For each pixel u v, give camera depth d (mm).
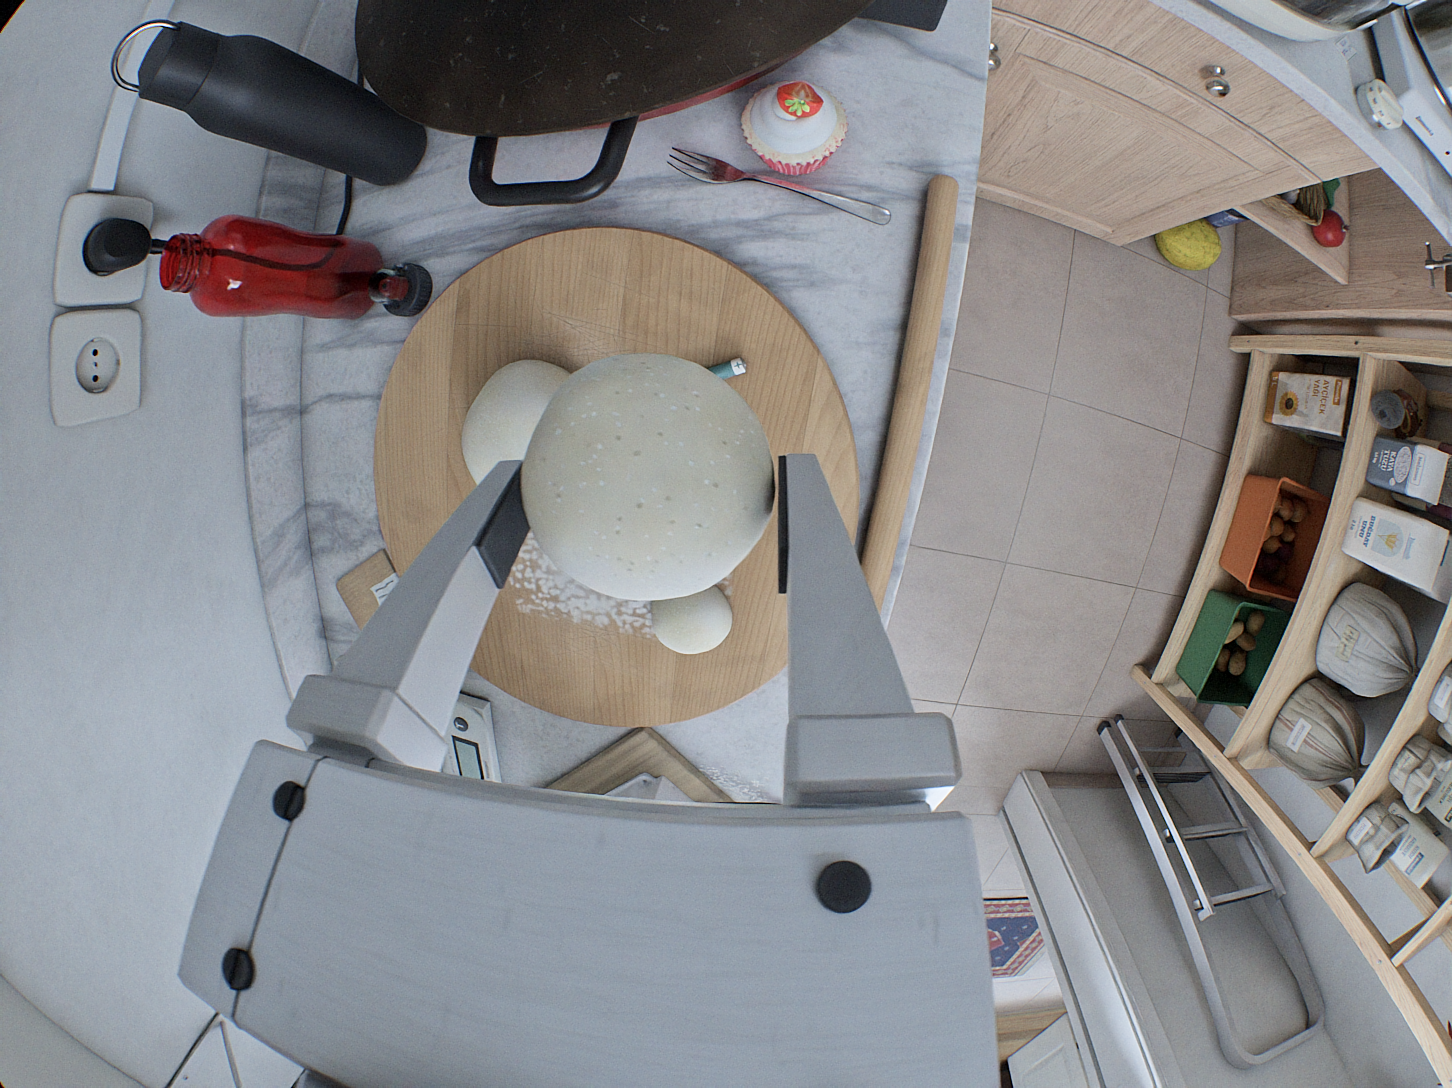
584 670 431
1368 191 445
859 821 56
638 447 98
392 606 89
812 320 344
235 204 235
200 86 100
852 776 65
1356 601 693
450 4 167
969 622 1375
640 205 322
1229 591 1162
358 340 363
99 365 162
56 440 140
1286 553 1044
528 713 473
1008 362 1147
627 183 316
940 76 270
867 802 68
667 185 316
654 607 379
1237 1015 588
